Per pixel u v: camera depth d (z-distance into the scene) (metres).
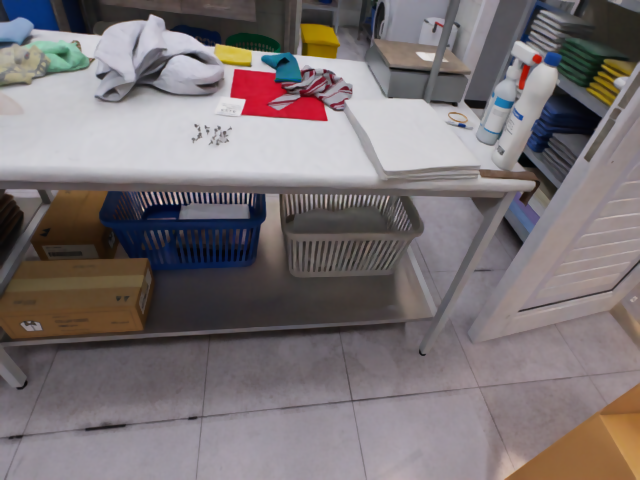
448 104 1.240
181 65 0.965
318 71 1.197
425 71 1.175
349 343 1.537
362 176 0.857
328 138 0.959
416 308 1.430
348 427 1.298
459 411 1.397
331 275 1.475
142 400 1.264
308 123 1.001
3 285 1.264
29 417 1.179
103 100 0.932
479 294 1.841
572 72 1.731
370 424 1.316
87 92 0.948
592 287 1.643
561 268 1.408
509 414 1.417
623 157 1.033
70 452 1.128
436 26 3.032
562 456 0.901
